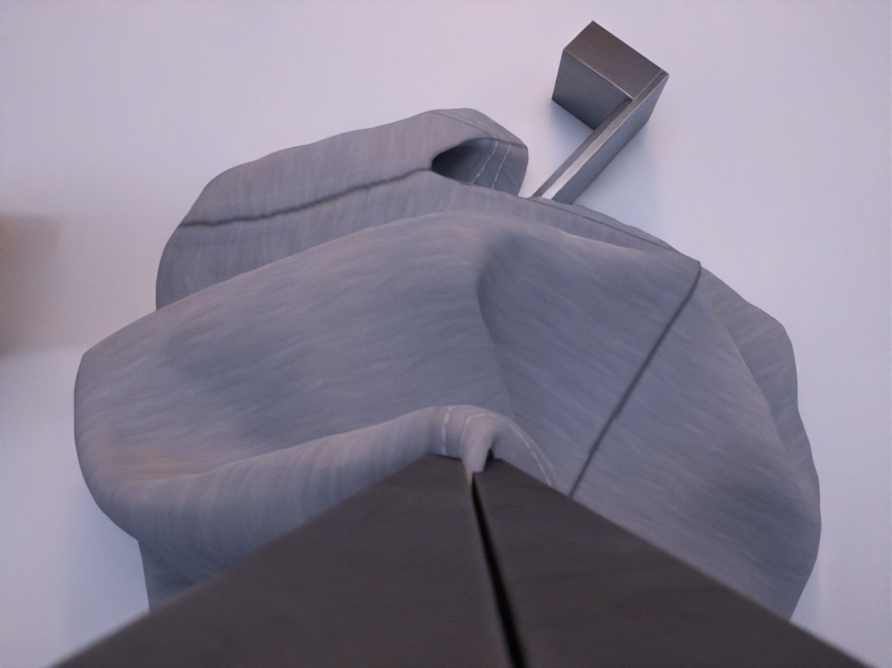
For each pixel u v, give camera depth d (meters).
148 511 0.130
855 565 0.180
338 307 0.157
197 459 0.158
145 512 0.131
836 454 0.188
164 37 0.227
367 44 0.226
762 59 0.225
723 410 0.168
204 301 0.168
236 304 0.163
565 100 0.215
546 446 0.176
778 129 0.218
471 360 0.160
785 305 0.201
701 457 0.170
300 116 0.218
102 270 0.203
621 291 0.168
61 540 0.181
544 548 0.054
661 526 0.172
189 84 0.221
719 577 0.168
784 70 0.224
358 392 0.155
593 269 0.167
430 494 0.071
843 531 0.182
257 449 0.160
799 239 0.207
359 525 0.056
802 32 0.228
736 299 0.184
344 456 0.109
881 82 0.223
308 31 0.227
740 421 0.167
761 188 0.212
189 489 0.127
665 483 0.172
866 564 0.180
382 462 0.106
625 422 0.175
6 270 0.203
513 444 0.103
